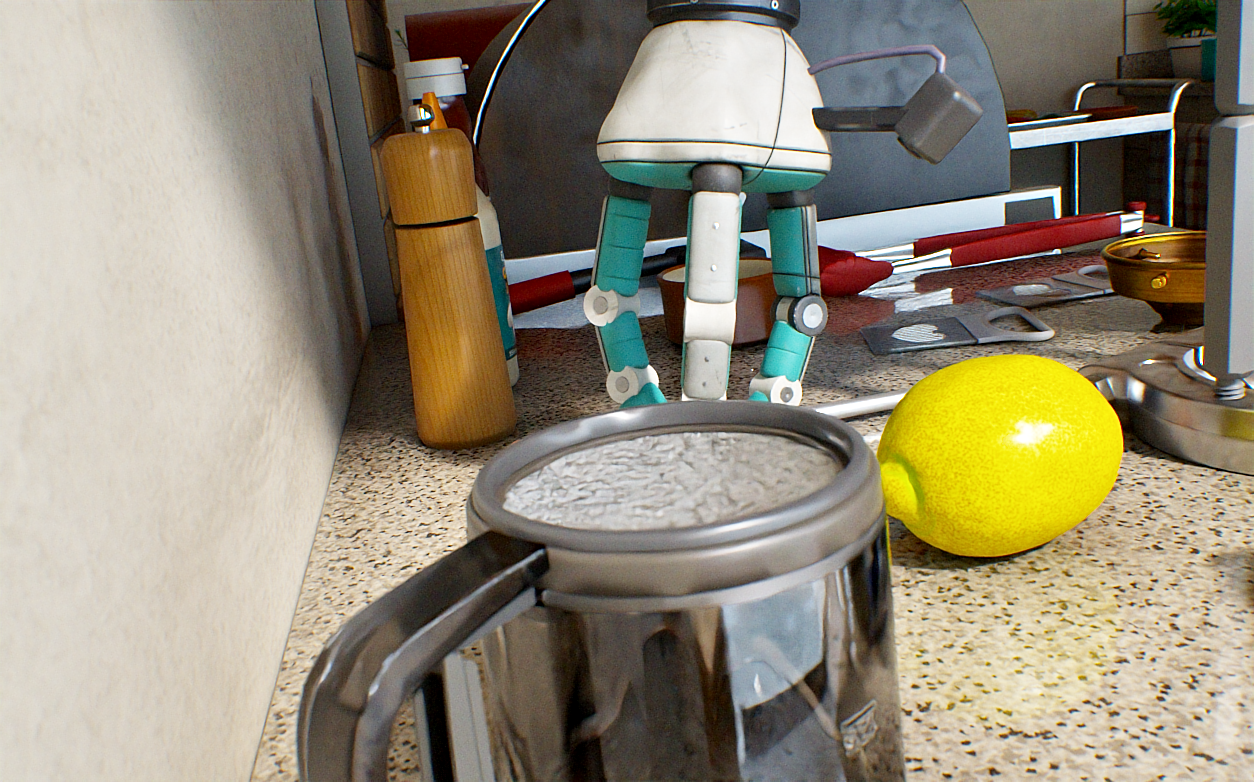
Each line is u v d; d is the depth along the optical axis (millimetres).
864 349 736
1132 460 507
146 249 319
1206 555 413
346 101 937
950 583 413
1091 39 3063
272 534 435
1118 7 3053
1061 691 339
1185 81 2649
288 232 592
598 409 670
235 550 371
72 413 243
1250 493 460
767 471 277
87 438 249
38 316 232
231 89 488
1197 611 375
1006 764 309
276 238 550
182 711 289
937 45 1031
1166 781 295
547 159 1012
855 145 1042
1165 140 2680
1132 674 344
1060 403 404
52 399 233
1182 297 678
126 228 303
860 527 244
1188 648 354
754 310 763
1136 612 379
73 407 244
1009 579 411
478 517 256
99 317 270
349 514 546
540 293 921
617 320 478
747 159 415
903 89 1036
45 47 260
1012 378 409
